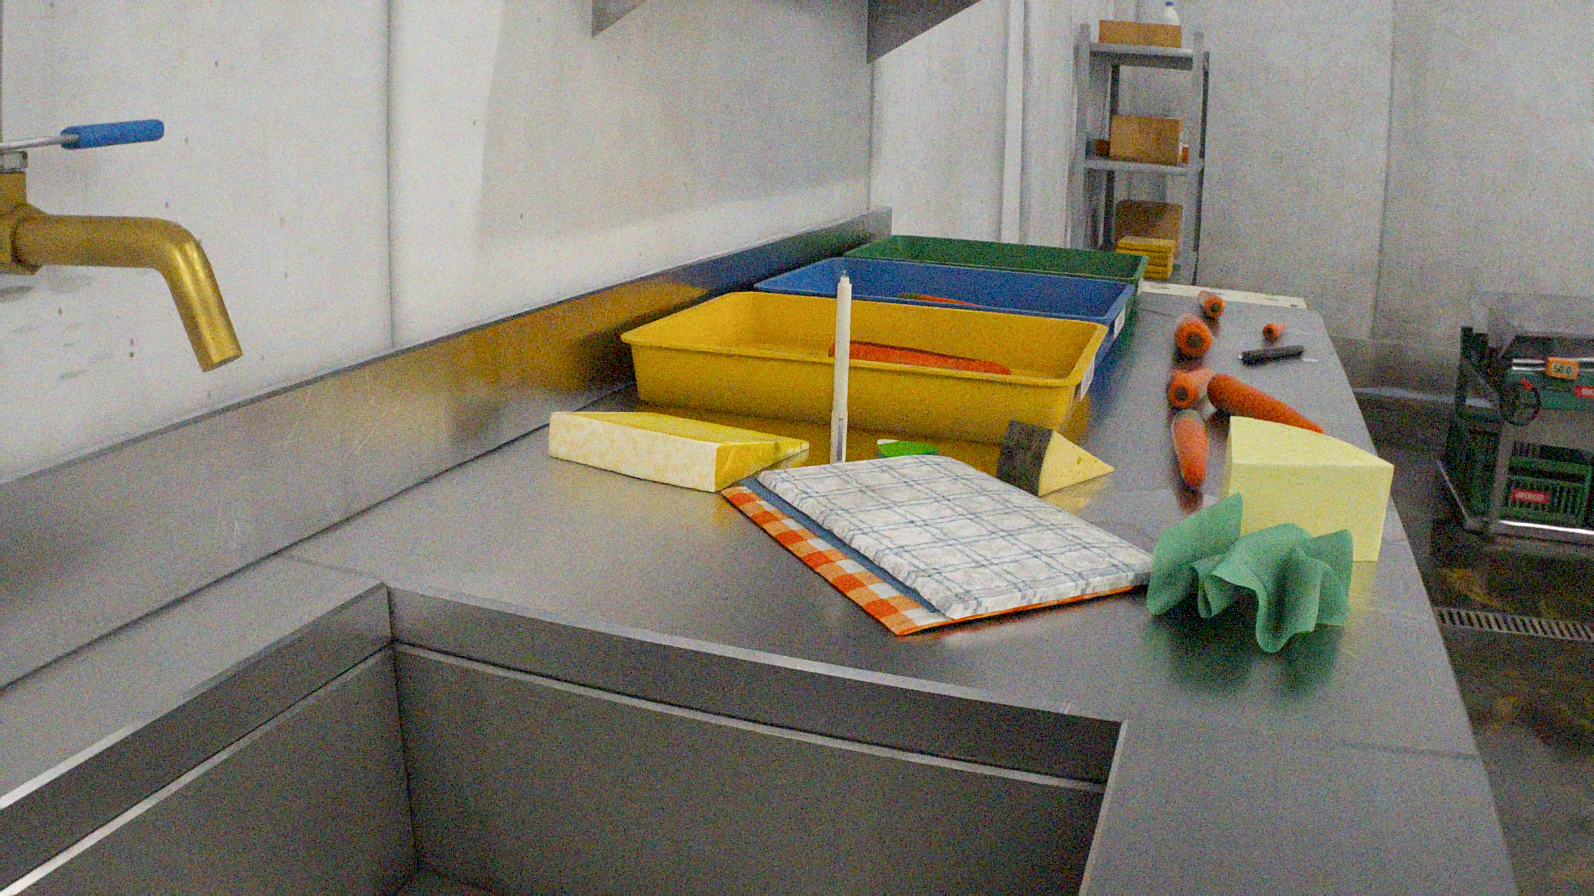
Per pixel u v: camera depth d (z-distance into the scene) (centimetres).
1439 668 60.4
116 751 50.4
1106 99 517.3
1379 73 492.2
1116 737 57.0
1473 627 275.7
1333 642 64.1
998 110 285.2
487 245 95.5
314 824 64.8
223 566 68.6
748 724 64.1
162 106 62.0
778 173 153.8
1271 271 530.6
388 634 70.5
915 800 61.6
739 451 89.8
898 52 199.3
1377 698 57.4
